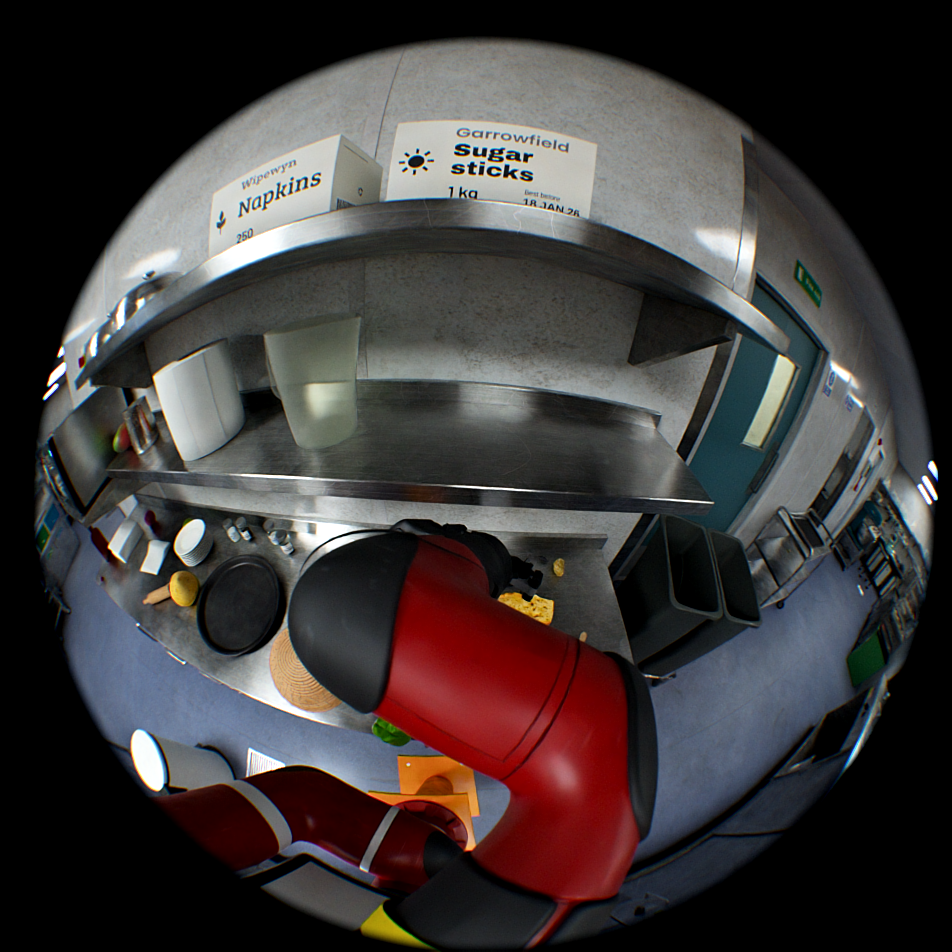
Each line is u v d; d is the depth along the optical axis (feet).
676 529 3.767
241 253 0.472
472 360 1.733
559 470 1.391
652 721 0.262
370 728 1.484
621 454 1.592
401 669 0.304
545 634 0.373
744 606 2.752
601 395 1.895
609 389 1.860
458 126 0.364
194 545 1.982
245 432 1.427
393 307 1.461
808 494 4.370
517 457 1.434
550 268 1.320
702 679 4.105
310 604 0.325
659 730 3.430
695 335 0.999
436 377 1.802
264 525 2.364
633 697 0.285
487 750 0.257
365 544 0.433
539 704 0.277
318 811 0.476
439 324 1.562
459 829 1.056
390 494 1.250
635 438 1.787
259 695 1.395
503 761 0.250
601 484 1.346
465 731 0.268
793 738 1.901
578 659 0.336
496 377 1.817
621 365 1.732
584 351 1.682
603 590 2.604
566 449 1.547
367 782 2.609
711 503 1.362
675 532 3.803
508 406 1.877
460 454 1.404
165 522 2.295
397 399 1.825
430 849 0.474
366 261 1.231
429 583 0.399
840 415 2.612
